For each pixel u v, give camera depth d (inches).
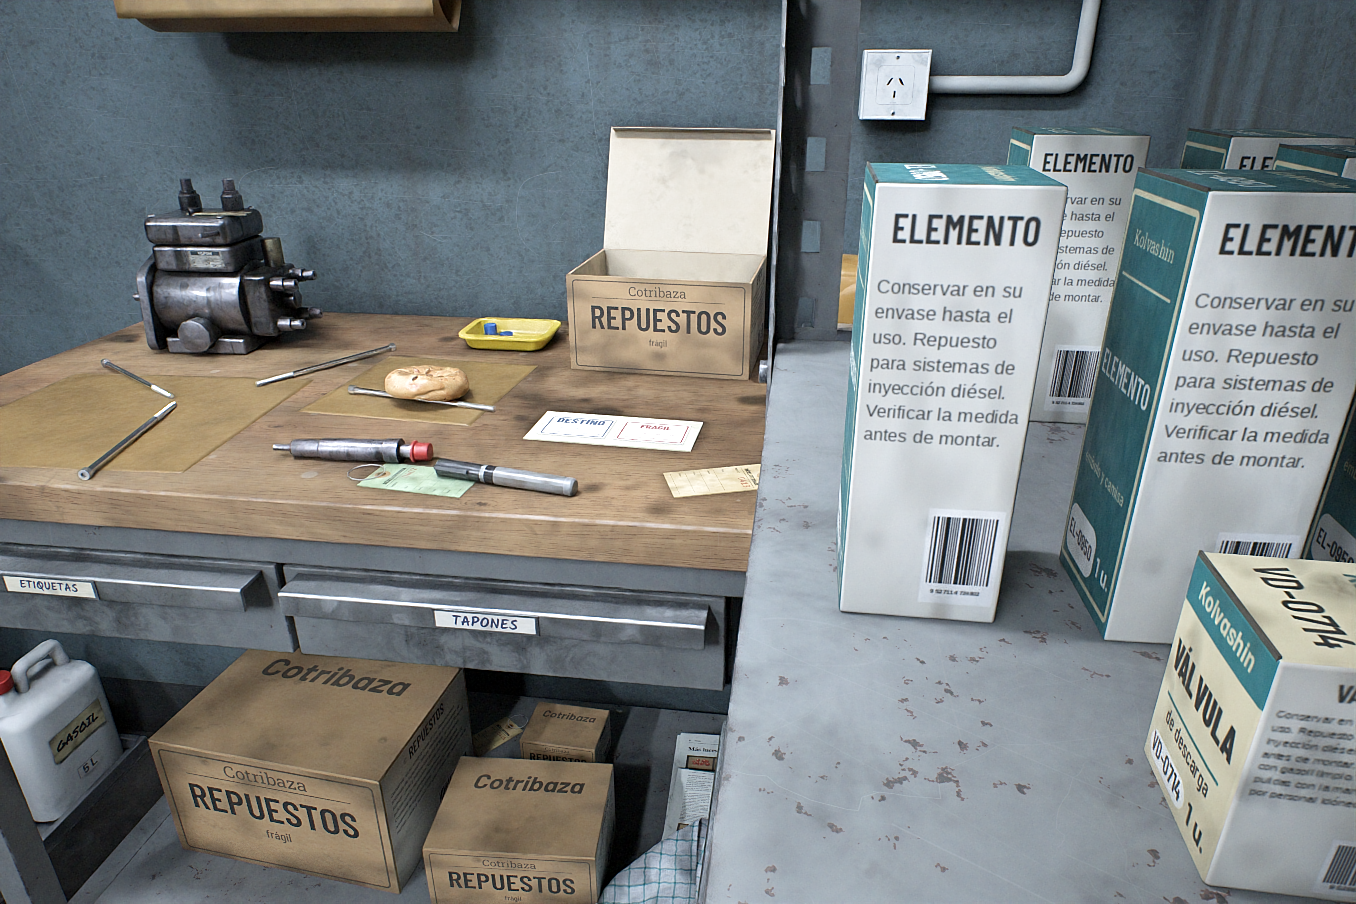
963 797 6.94
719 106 44.65
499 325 47.33
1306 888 6.04
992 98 42.83
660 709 59.51
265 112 47.88
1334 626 5.72
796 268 17.87
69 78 48.58
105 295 53.73
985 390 8.06
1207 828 6.16
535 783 47.18
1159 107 42.02
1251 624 5.76
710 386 40.02
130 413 36.92
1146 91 41.82
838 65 16.26
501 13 44.26
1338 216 6.99
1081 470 9.57
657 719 58.61
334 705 48.22
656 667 31.43
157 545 32.24
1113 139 12.35
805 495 11.77
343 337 47.12
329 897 46.13
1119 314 8.69
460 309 50.98
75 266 53.21
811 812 6.80
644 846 49.13
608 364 41.83
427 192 48.46
